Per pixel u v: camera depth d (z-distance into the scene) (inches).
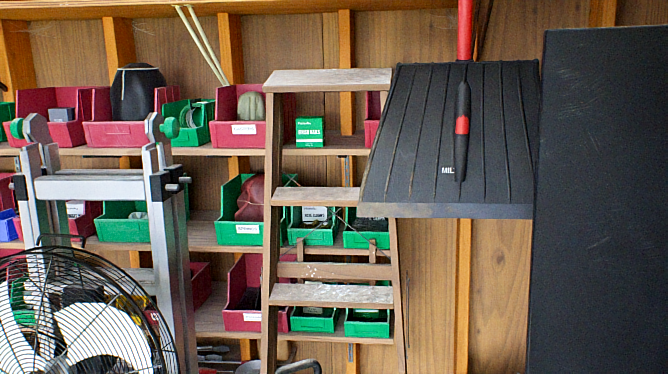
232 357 88.37
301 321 72.18
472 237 83.20
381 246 67.95
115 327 50.68
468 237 77.62
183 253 65.97
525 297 84.23
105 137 70.04
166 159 63.38
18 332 49.58
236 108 76.60
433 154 55.58
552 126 38.11
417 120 54.36
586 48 36.76
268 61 81.20
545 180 38.98
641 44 36.31
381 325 69.97
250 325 72.85
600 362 41.42
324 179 84.10
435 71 51.05
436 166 55.76
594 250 39.64
